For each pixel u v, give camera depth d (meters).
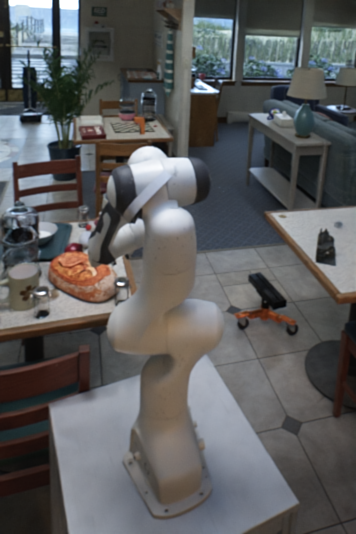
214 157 5.646
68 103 4.267
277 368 2.289
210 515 0.923
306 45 7.649
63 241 1.946
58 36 8.114
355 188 3.642
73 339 2.410
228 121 7.474
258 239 3.614
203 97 5.932
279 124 4.145
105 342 2.401
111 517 0.909
